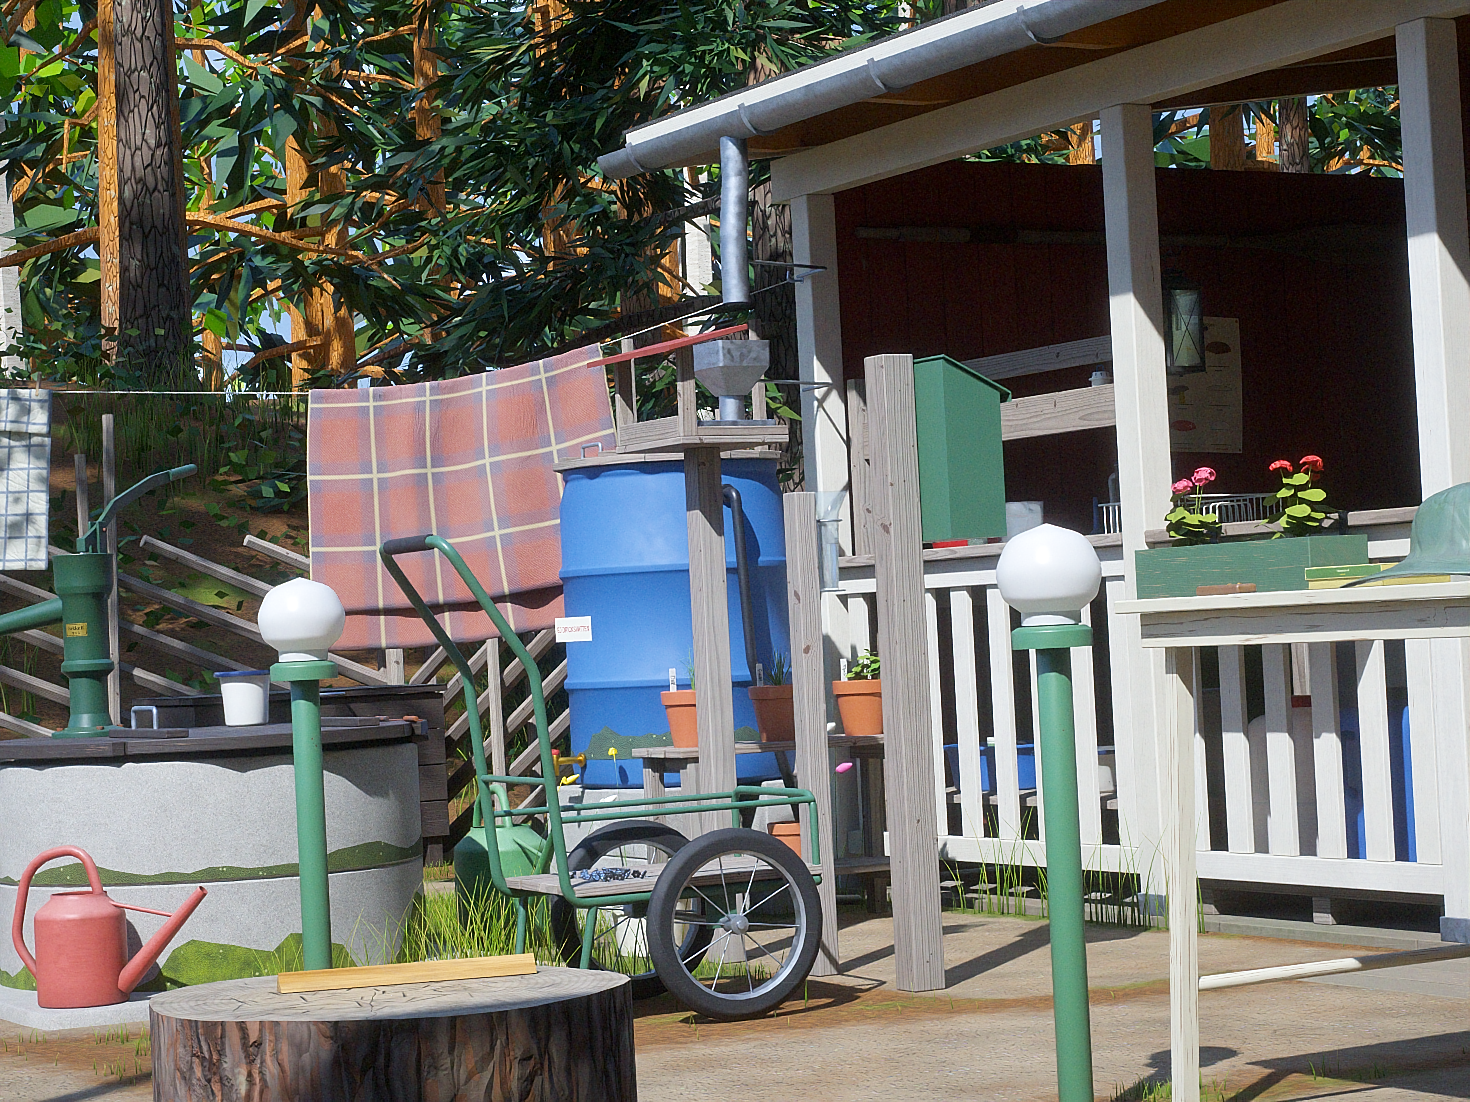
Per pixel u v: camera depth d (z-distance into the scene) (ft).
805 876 18.659
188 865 20.665
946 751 28.378
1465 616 11.876
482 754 19.236
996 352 28.855
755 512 25.358
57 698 33.074
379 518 28.393
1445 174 20.752
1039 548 13.740
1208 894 23.433
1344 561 21.203
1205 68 22.816
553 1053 8.029
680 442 21.290
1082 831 24.602
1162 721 23.582
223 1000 8.463
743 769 25.156
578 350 28.098
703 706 21.803
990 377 25.987
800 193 27.909
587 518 25.347
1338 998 18.105
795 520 20.689
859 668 24.744
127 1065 17.829
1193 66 22.938
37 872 21.021
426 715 32.623
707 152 28.774
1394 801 22.114
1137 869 22.835
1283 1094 14.663
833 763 27.654
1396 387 31.209
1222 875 23.017
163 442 48.076
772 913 25.262
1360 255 30.905
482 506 28.175
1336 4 21.531
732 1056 16.964
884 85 24.169
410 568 28.229
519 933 19.277
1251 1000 18.224
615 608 25.169
